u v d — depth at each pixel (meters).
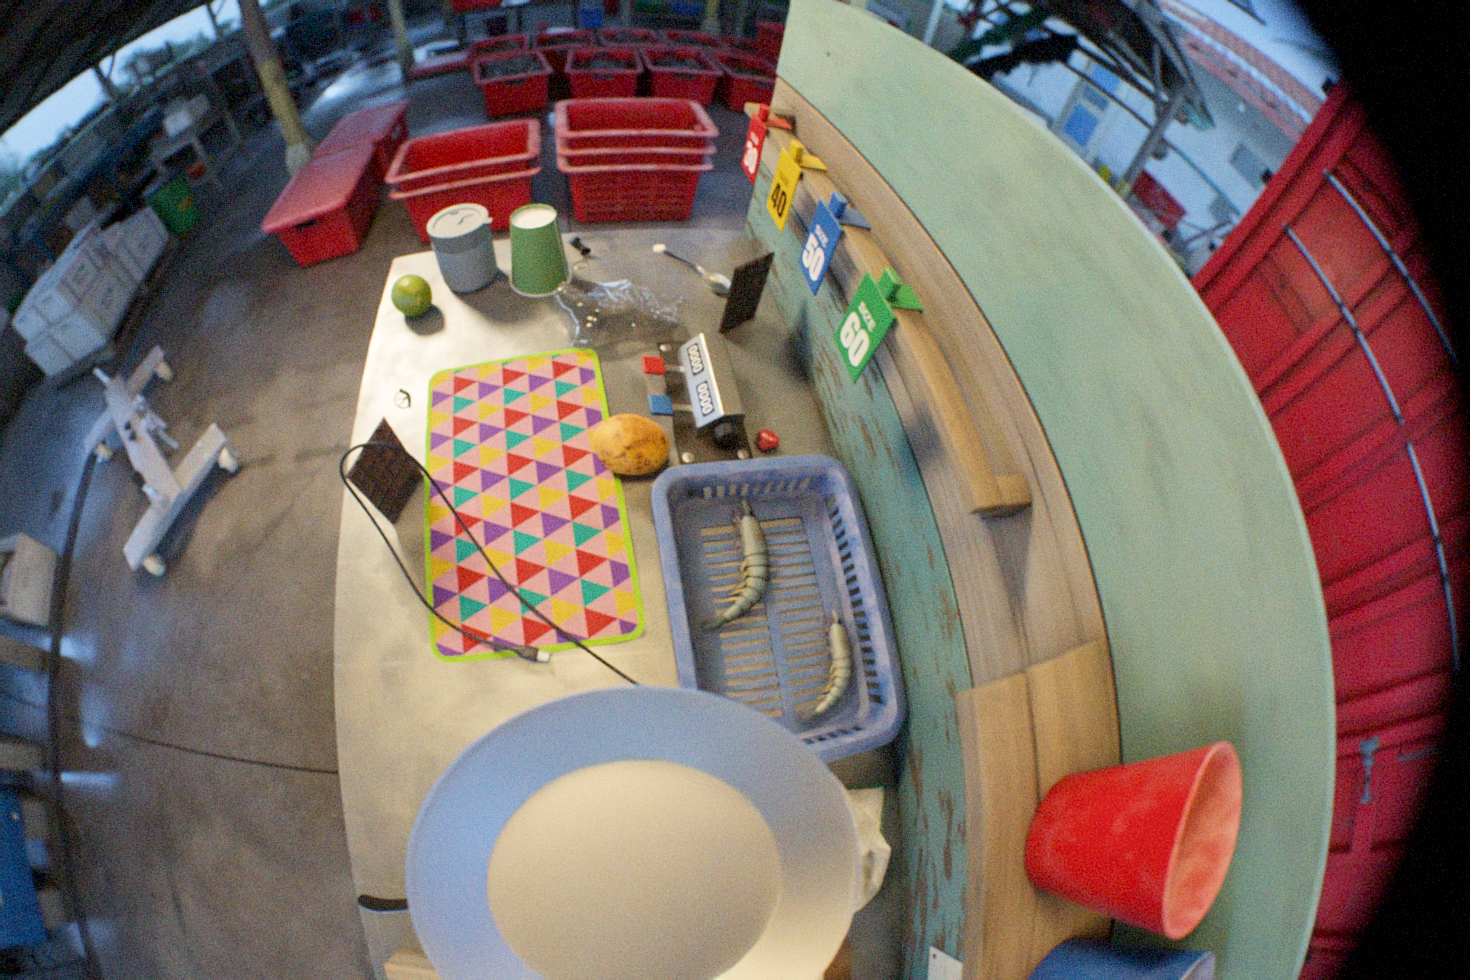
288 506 1.416
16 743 0.800
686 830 0.226
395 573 0.509
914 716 0.411
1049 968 0.108
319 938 0.908
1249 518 0.089
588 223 1.931
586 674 0.476
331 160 1.746
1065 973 0.096
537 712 0.230
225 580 1.314
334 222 1.681
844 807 0.211
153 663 1.183
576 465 0.555
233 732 1.134
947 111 0.229
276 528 1.387
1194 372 0.114
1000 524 0.296
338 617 0.488
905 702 0.417
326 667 1.236
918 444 0.394
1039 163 0.172
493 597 0.499
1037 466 0.252
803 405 0.598
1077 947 0.107
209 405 1.578
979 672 0.319
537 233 0.567
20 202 1.233
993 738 0.175
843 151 0.390
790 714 0.459
